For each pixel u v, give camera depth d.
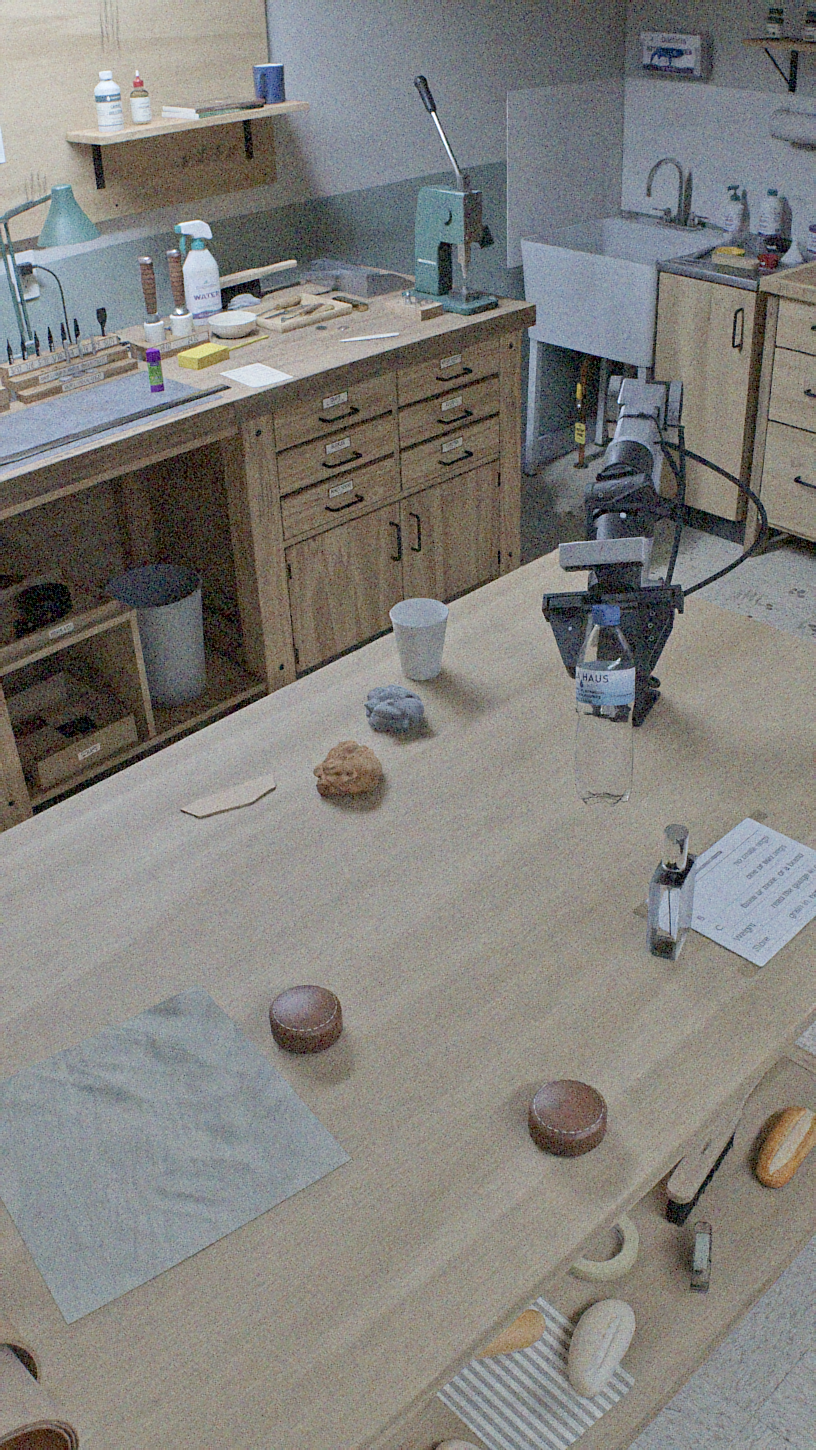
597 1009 1.246
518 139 4.003
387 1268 1.011
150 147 3.082
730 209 4.095
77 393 2.836
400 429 3.203
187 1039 1.225
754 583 3.907
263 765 1.606
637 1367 1.633
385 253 3.805
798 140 3.784
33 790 2.860
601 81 4.167
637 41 4.142
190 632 3.047
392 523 3.299
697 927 1.334
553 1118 1.096
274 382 2.839
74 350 2.900
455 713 1.693
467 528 3.541
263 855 1.458
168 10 2.953
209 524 3.255
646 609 1.334
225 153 3.244
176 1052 1.211
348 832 1.490
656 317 3.946
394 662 1.805
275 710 1.710
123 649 2.928
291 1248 1.029
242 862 1.449
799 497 3.822
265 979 1.293
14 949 1.335
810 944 1.310
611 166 4.376
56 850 1.474
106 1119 1.143
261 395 2.800
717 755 1.597
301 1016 1.206
